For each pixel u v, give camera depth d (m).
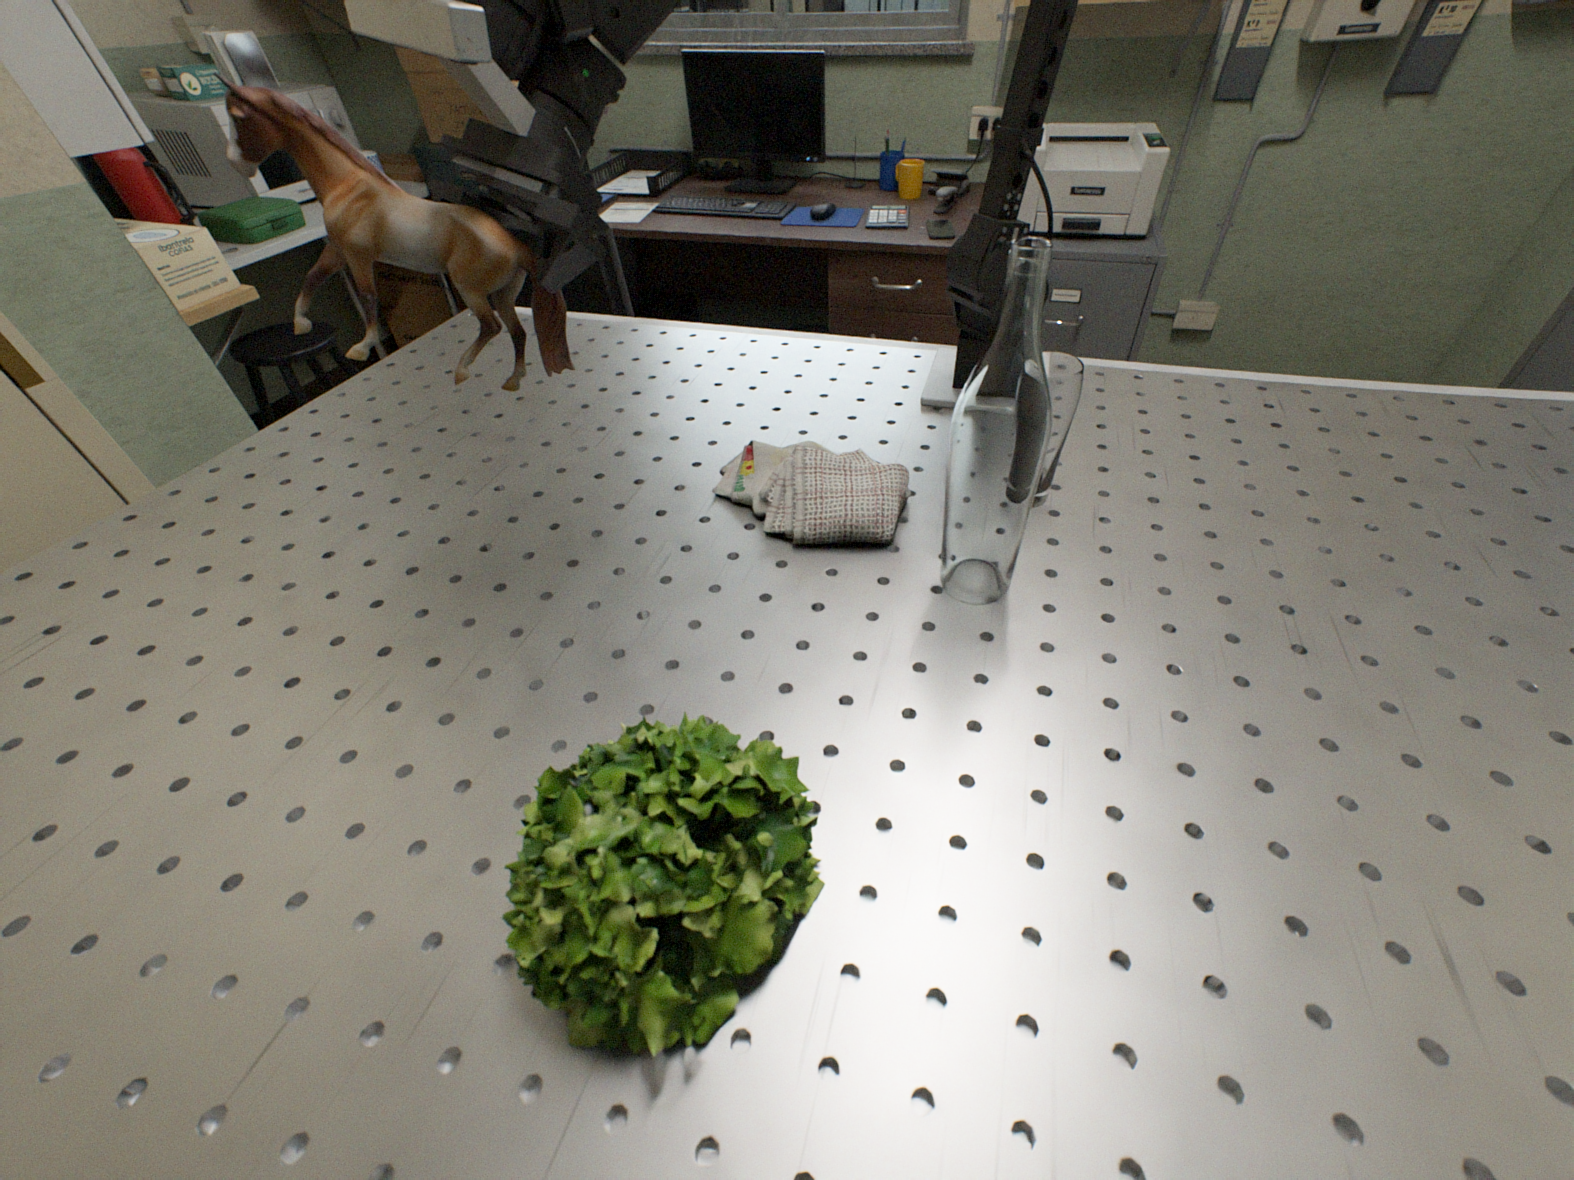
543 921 0.379
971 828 0.486
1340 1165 0.354
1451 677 0.580
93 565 0.721
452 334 1.142
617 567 0.700
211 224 1.979
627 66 2.455
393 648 0.625
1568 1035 0.395
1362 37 1.900
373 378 1.029
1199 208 2.308
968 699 0.569
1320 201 2.225
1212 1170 0.352
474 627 0.642
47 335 0.982
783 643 0.619
